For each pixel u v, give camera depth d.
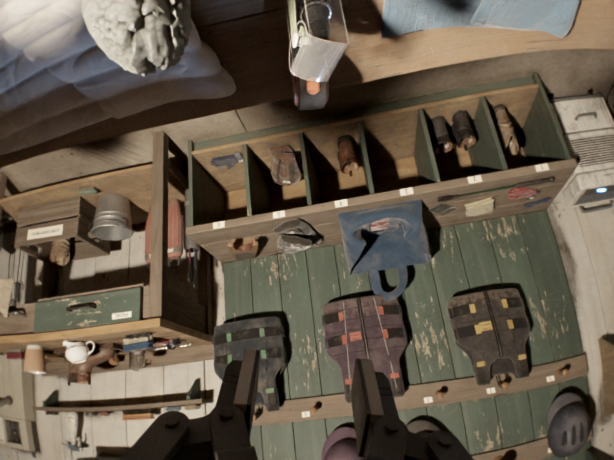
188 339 1.914
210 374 2.059
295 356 1.997
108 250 2.231
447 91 1.898
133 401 2.081
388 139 2.062
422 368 1.878
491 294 1.814
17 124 0.564
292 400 1.914
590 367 1.748
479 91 1.869
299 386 1.948
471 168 2.153
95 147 2.008
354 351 1.828
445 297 1.963
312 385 1.939
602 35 0.516
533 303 1.882
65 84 0.519
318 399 1.896
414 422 1.754
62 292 2.367
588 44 0.539
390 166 2.239
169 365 2.111
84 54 0.464
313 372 1.958
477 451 1.722
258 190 2.049
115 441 2.027
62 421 2.106
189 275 1.908
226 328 1.982
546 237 1.968
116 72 0.498
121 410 2.022
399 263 1.960
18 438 2.057
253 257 2.123
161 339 1.811
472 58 0.569
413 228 1.747
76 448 1.953
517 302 1.800
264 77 0.564
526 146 2.080
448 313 1.871
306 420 1.877
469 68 1.780
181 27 0.166
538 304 1.876
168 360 2.097
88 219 2.096
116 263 2.362
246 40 0.505
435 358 1.882
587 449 1.597
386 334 1.835
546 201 1.882
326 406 1.880
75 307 1.662
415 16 0.490
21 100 0.523
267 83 0.575
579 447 1.459
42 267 2.446
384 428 0.158
